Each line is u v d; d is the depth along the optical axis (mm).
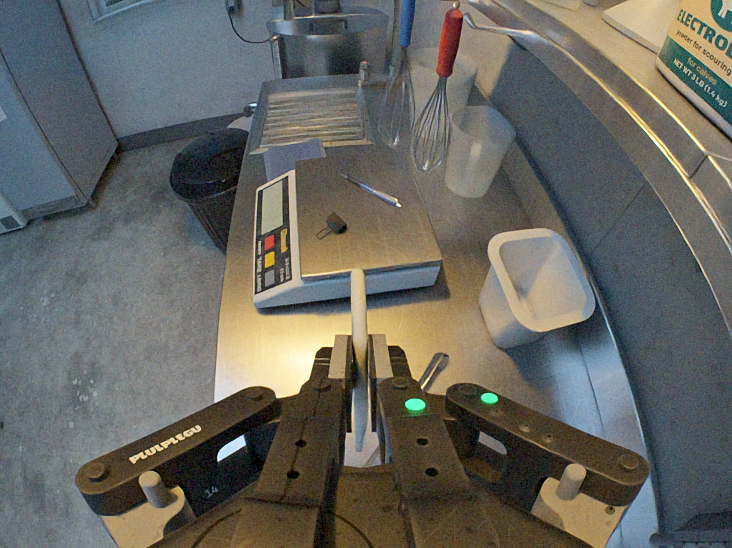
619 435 431
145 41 1620
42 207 1701
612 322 489
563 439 63
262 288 578
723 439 232
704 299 298
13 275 1635
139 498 51
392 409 82
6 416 1112
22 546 720
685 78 139
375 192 619
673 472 308
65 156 1549
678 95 149
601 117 186
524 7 239
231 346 565
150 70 1810
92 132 1813
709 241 114
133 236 1826
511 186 802
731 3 74
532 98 668
